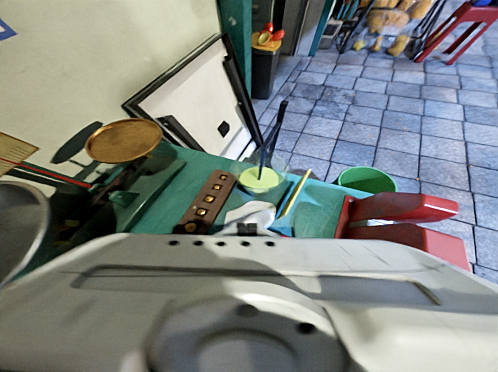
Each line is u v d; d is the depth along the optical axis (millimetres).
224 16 461
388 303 56
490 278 829
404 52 1885
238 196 332
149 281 68
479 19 1403
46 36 215
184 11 366
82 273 70
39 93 231
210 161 380
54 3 209
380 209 229
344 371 51
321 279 70
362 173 815
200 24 418
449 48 1789
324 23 1649
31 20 200
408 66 1751
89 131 306
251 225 149
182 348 51
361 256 85
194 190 345
